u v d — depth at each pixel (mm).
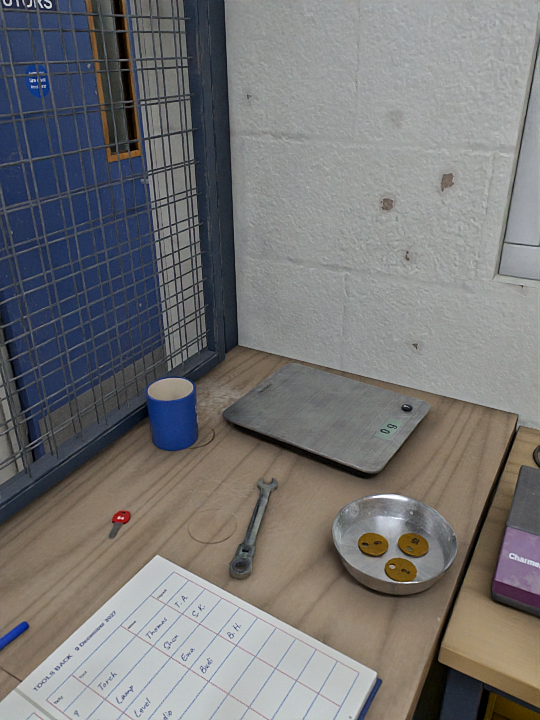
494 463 928
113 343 2525
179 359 1425
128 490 883
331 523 816
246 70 1049
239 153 1121
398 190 1000
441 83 903
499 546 803
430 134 940
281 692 589
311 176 1068
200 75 945
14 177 1947
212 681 600
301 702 580
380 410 1010
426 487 880
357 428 964
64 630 674
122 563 759
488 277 985
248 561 746
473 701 713
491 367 1045
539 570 696
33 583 733
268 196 1127
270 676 604
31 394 2204
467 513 831
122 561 762
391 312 1097
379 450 911
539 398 1025
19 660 642
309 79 1000
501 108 878
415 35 895
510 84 860
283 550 774
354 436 944
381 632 665
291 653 626
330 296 1148
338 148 1023
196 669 611
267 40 1009
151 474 915
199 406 1086
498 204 932
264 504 842
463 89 892
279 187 1108
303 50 986
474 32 856
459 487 879
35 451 2320
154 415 941
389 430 957
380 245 1055
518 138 893
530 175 922
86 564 758
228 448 971
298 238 1132
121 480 904
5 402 2156
